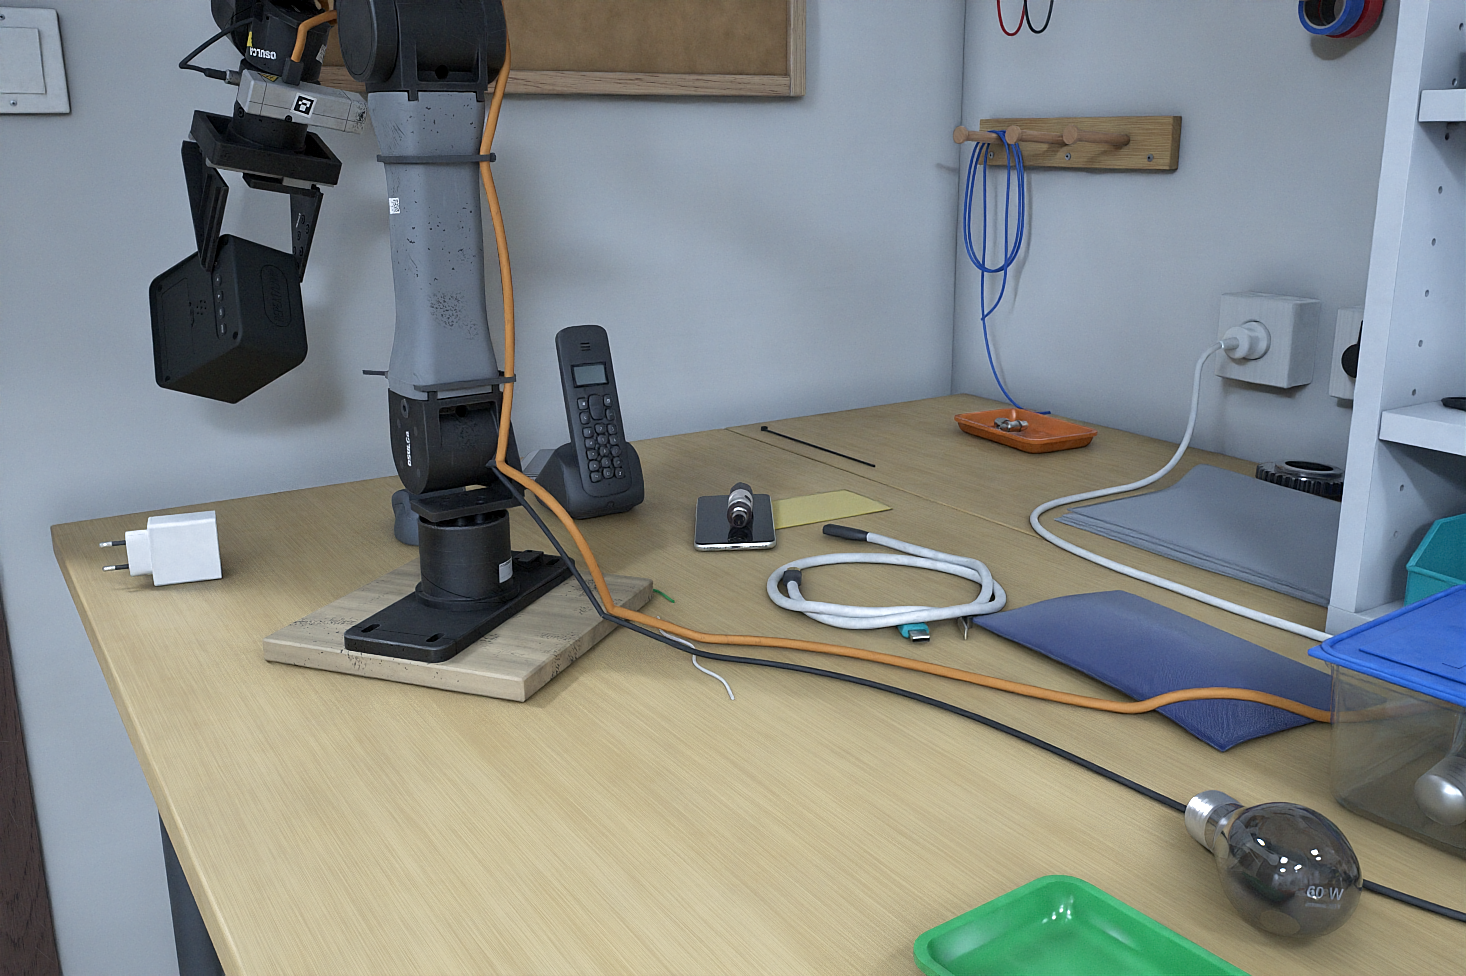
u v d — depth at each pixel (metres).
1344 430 1.254
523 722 0.756
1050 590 0.968
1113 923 0.540
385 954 0.543
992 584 0.952
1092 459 1.351
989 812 0.653
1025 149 1.532
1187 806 0.621
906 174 1.610
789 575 0.969
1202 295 1.370
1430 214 0.807
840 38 1.516
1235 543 1.048
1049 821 0.645
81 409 1.168
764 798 0.669
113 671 0.833
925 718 0.758
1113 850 0.618
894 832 0.635
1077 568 1.016
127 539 0.977
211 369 1.035
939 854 0.616
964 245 1.666
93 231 1.143
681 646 0.843
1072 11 1.464
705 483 1.268
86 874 1.258
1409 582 0.849
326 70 1.198
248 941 0.553
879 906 0.575
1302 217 1.260
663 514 1.166
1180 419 1.417
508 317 0.846
